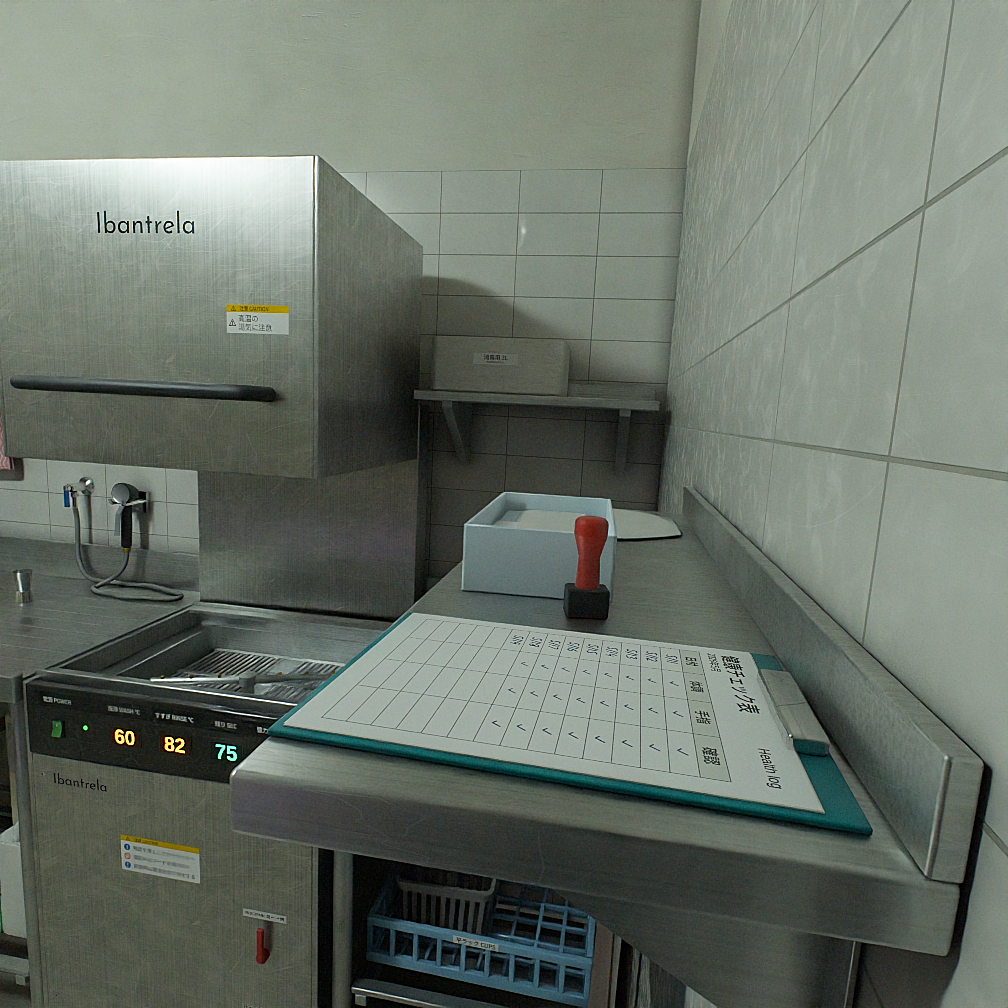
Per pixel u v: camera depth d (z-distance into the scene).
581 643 0.356
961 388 0.212
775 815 0.212
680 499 1.060
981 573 0.193
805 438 0.384
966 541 0.202
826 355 0.356
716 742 0.254
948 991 0.194
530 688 0.295
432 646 0.340
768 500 0.463
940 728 0.198
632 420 1.583
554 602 0.446
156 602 1.717
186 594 1.799
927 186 0.248
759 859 0.195
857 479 0.297
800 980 0.280
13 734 1.259
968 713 0.194
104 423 1.103
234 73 1.634
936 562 0.220
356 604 1.659
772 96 0.559
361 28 1.564
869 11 0.329
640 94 1.477
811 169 0.416
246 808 0.225
